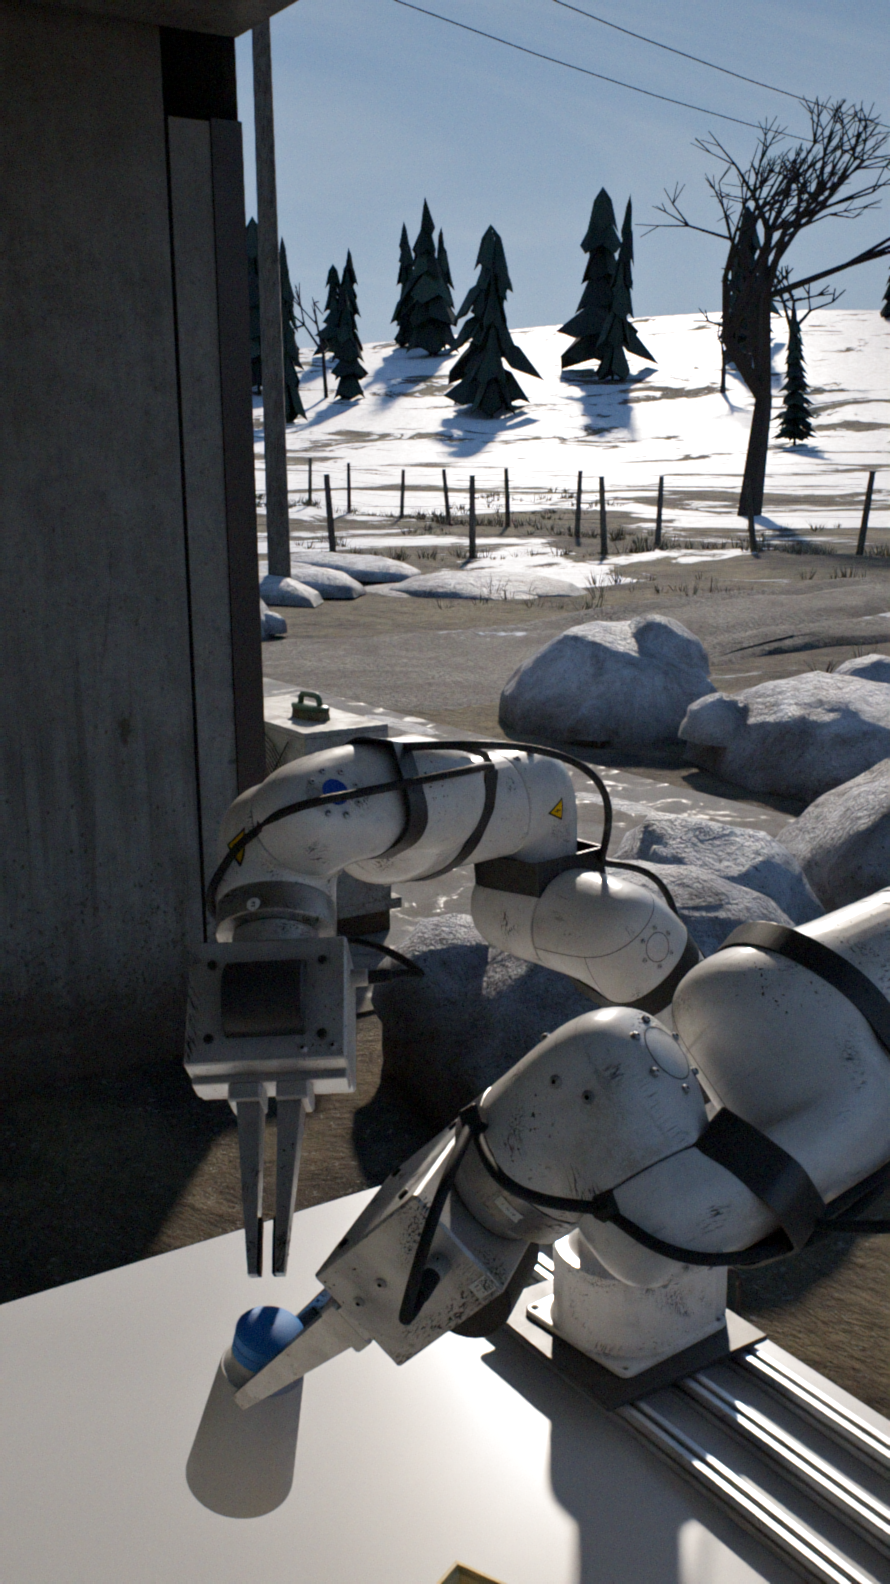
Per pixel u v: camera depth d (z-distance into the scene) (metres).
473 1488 1.116
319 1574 1.030
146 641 3.712
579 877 1.063
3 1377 1.258
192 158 3.548
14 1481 1.128
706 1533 1.066
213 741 3.863
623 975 1.023
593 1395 1.185
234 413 3.720
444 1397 1.225
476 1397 1.225
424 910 5.252
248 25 3.454
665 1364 1.224
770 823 6.481
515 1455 1.152
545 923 1.055
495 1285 0.672
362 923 4.970
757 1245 0.684
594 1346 1.235
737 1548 1.051
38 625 3.556
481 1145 0.660
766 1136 0.642
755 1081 0.674
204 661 3.807
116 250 3.491
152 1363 1.276
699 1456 1.120
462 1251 0.673
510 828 1.045
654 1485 1.117
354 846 0.906
